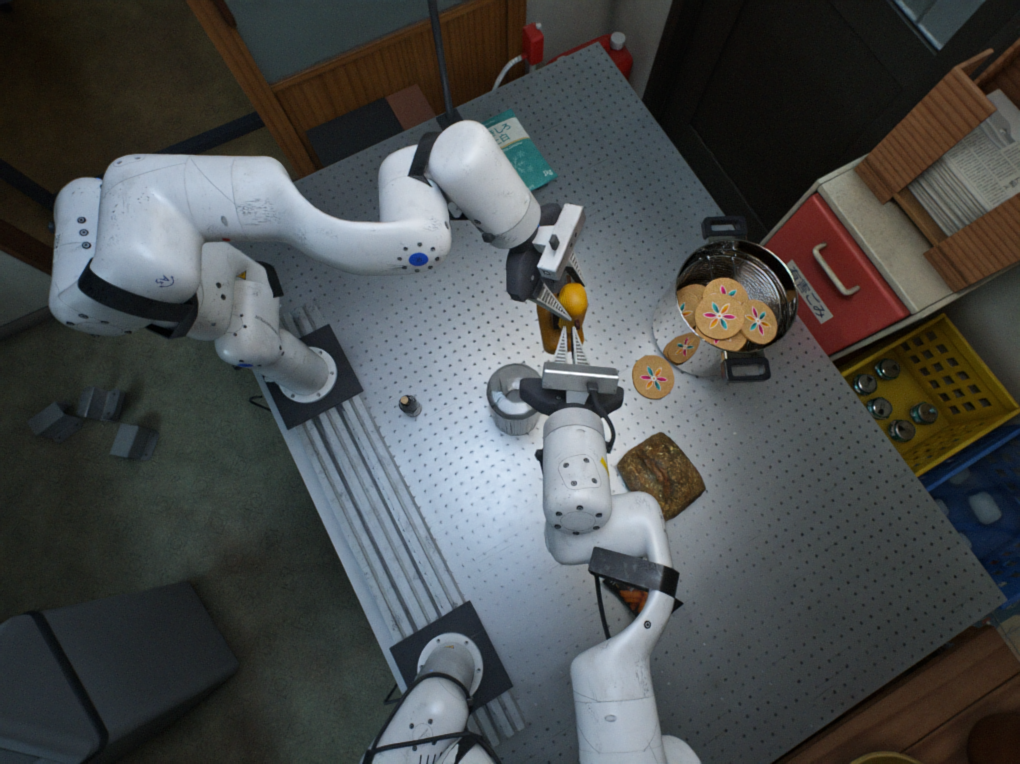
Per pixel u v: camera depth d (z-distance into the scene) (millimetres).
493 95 1366
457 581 1084
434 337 1208
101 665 1314
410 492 1116
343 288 1234
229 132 2033
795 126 1696
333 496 1082
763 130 1823
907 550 1108
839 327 1238
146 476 1935
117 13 2426
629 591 1046
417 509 1089
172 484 1929
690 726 1025
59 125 2283
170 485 1928
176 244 495
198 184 499
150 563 1864
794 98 1650
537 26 1720
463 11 1731
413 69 1843
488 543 1102
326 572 1862
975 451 1342
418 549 1059
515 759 1009
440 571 1049
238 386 2019
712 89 1950
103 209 484
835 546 1108
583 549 585
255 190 509
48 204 1942
